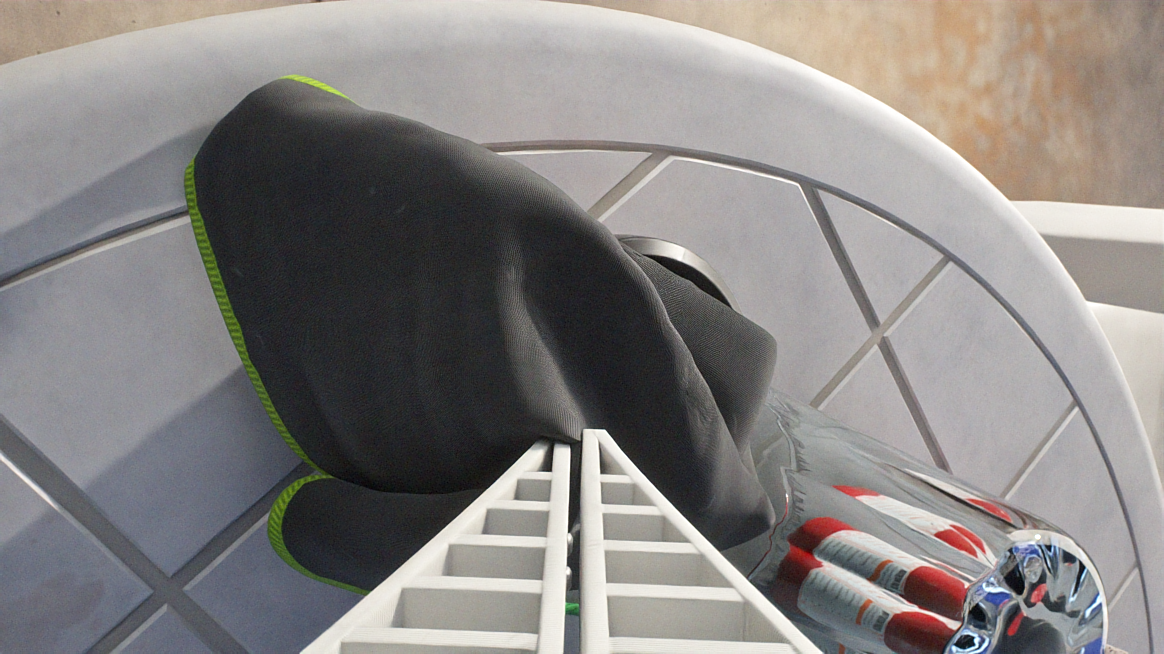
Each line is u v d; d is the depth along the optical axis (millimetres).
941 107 1412
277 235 197
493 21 254
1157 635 491
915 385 363
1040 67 1524
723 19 1179
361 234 185
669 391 179
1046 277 398
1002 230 378
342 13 236
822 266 328
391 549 179
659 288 189
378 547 180
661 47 282
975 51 1436
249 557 237
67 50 212
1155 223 794
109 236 212
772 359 211
